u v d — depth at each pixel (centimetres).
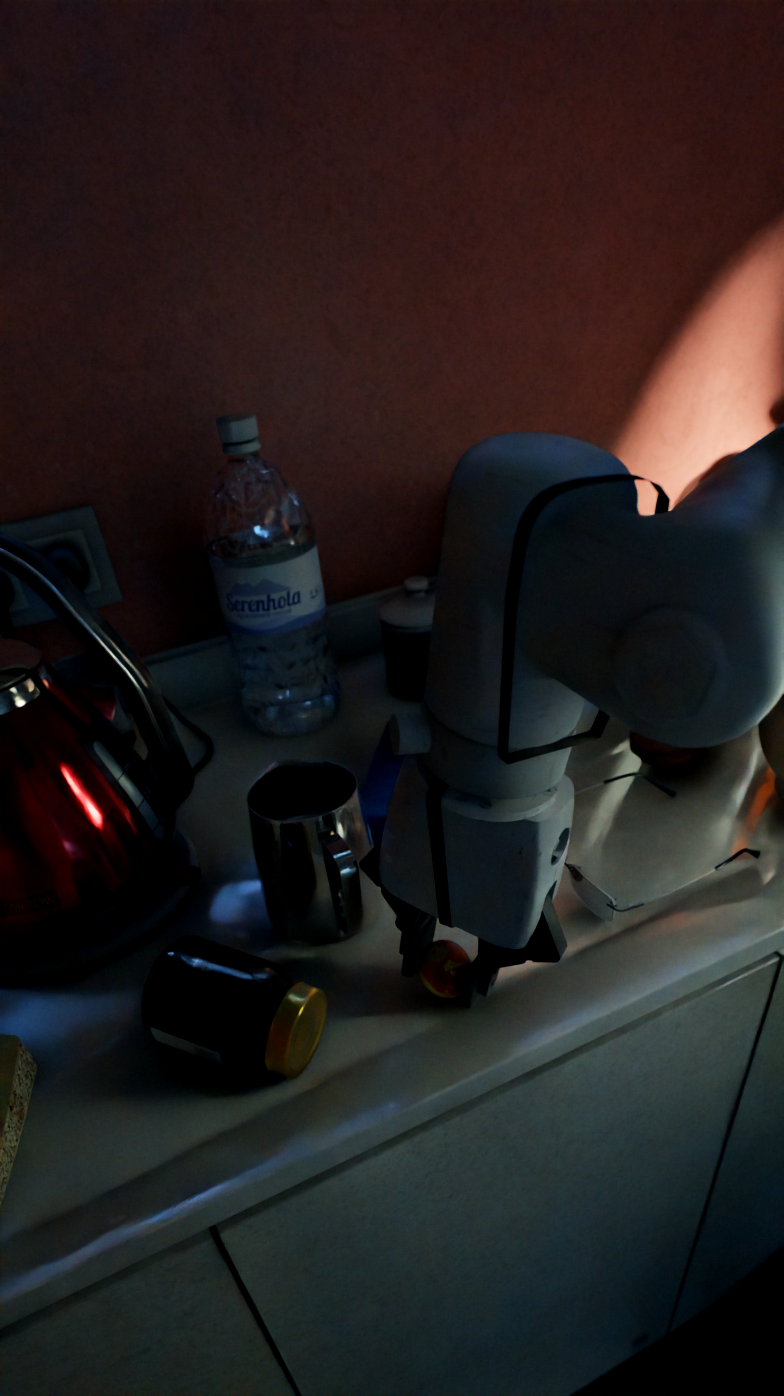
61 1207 45.0
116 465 74.7
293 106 66.0
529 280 81.4
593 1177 69.9
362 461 84.2
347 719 84.5
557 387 88.9
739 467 31.2
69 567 74.4
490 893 43.2
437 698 35.7
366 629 93.3
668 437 98.5
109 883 57.2
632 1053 60.2
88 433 72.4
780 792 66.2
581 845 64.6
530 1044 50.2
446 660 34.0
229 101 64.1
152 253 67.3
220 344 73.0
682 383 95.3
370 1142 47.9
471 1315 75.5
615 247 83.3
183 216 66.8
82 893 56.3
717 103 79.8
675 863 61.8
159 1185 45.4
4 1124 47.2
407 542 91.4
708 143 81.5
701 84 78.2
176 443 75.9
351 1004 54.3
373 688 89.3
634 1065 61.4
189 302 70.3
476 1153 58.3
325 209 70.8
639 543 26.7
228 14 61.3
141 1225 43.7
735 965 55.4
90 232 64.9
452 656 33.6
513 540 29.0
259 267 71.0
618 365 90.6
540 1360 92.4
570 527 27.9
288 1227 52.8
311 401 78.9
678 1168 77.5
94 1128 48.8
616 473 29.5
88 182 63.2
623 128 77.4
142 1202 44.8
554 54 71.7
